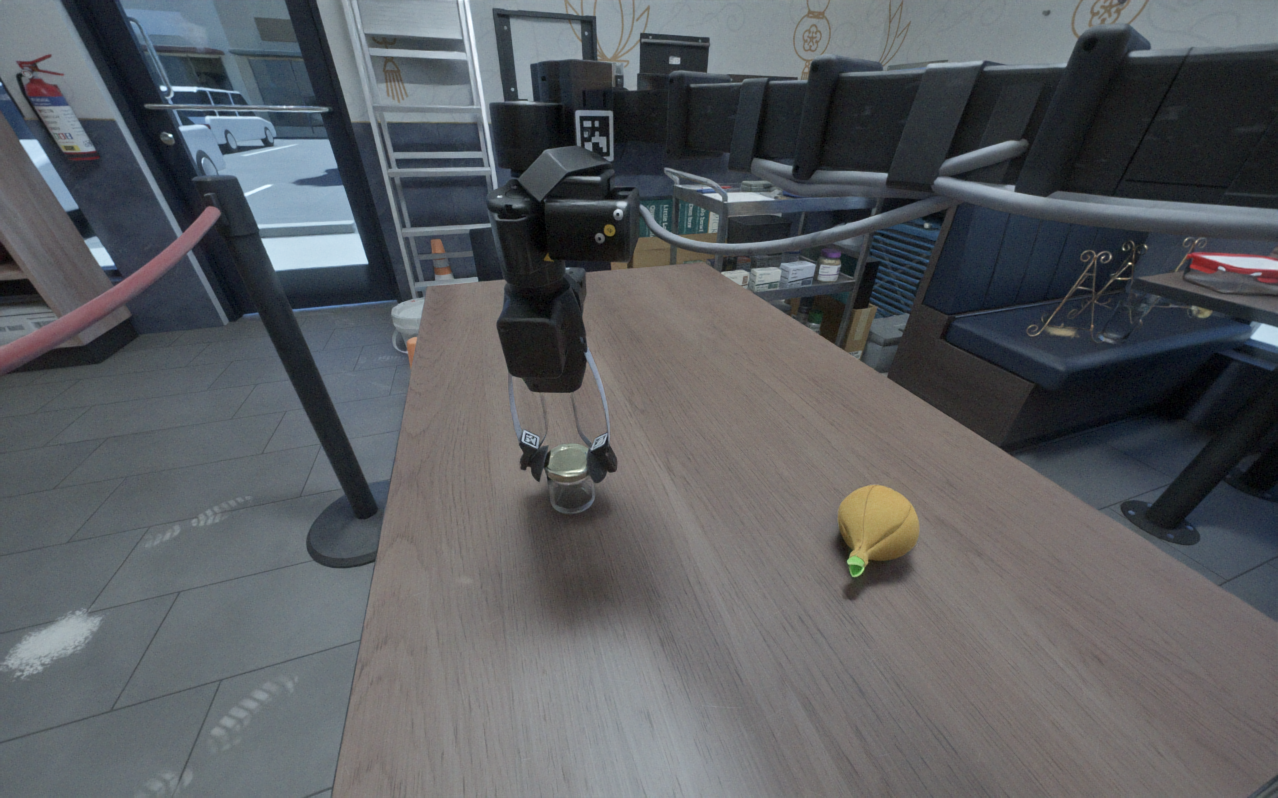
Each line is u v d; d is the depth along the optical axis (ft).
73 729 3.105
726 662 1.164
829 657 1.178
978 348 5.502
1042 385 4.921
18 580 4.066
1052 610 1.300
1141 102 0.455
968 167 0.562
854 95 0.652
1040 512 1.624
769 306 3.328
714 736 1.025
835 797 0.937
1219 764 0.994
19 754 2.982
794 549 1.470
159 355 7.744
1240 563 4.416
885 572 1.401
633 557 1.434
